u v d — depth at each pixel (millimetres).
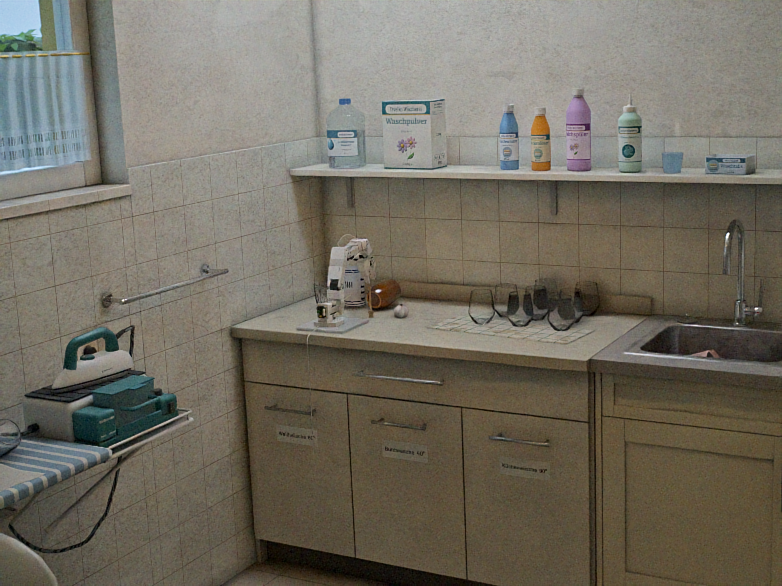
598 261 4172
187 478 4042
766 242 3880
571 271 4228
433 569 4026
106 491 3697
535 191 4235
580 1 4031
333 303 4111
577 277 4221
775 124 3802
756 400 3409
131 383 3212
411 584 4155
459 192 4380
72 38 3606
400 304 4212
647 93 3981
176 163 3892
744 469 3466
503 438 3750
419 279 4533
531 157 4058
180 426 3296
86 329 3578
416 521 4021
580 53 4066
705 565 3581
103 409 3109
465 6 4235
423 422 3932
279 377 4183
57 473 2866
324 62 4558
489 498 3866
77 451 3003
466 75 4285
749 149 3849
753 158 3733
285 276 4478
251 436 4296
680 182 3752
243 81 4192
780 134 3800
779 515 3434
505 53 4197
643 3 3930
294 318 4278
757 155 3841
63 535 3547
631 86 4003
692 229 3989
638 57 3972
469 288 4412
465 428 3859
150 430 3191
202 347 4069
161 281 3863
